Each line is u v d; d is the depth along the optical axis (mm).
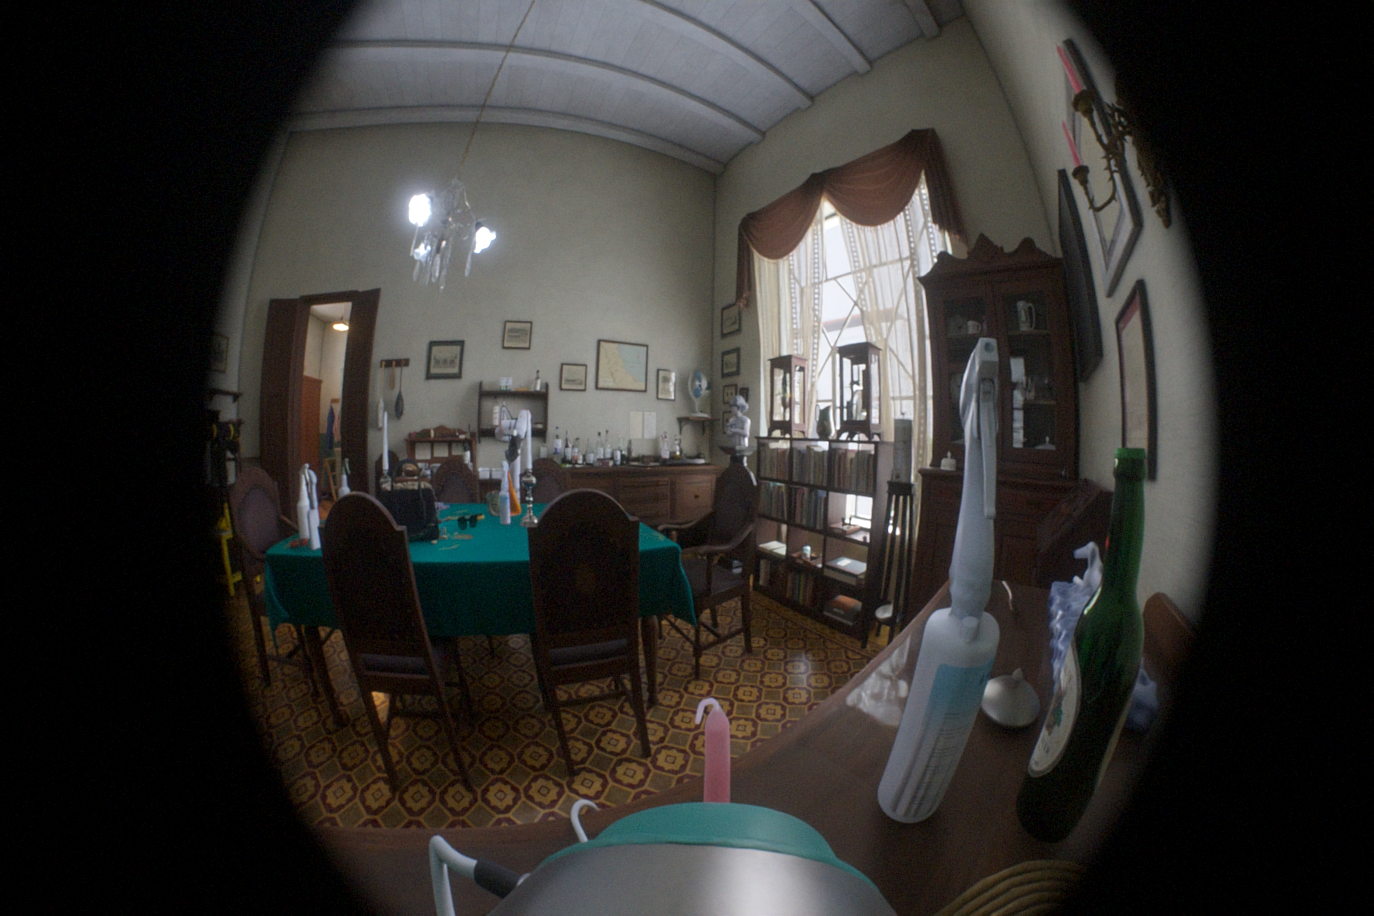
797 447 2737
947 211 1685
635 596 1188
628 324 3867
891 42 1655
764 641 2226
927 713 142
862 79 2141
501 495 1533
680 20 1787
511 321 3069
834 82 2420
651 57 2279
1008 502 1236
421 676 711
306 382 2518
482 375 2939
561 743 1002
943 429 1745
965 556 151
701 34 1961
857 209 2335
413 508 1012
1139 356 241
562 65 2055
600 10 1592
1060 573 525
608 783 1003
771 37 2002
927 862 100
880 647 1964
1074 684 83
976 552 145
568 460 3287
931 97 1600
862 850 129
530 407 3279
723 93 2853
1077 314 723
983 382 143
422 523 1047
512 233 2961
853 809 167
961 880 76
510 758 959
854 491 2206
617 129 3277
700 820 59
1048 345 1214
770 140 3403
